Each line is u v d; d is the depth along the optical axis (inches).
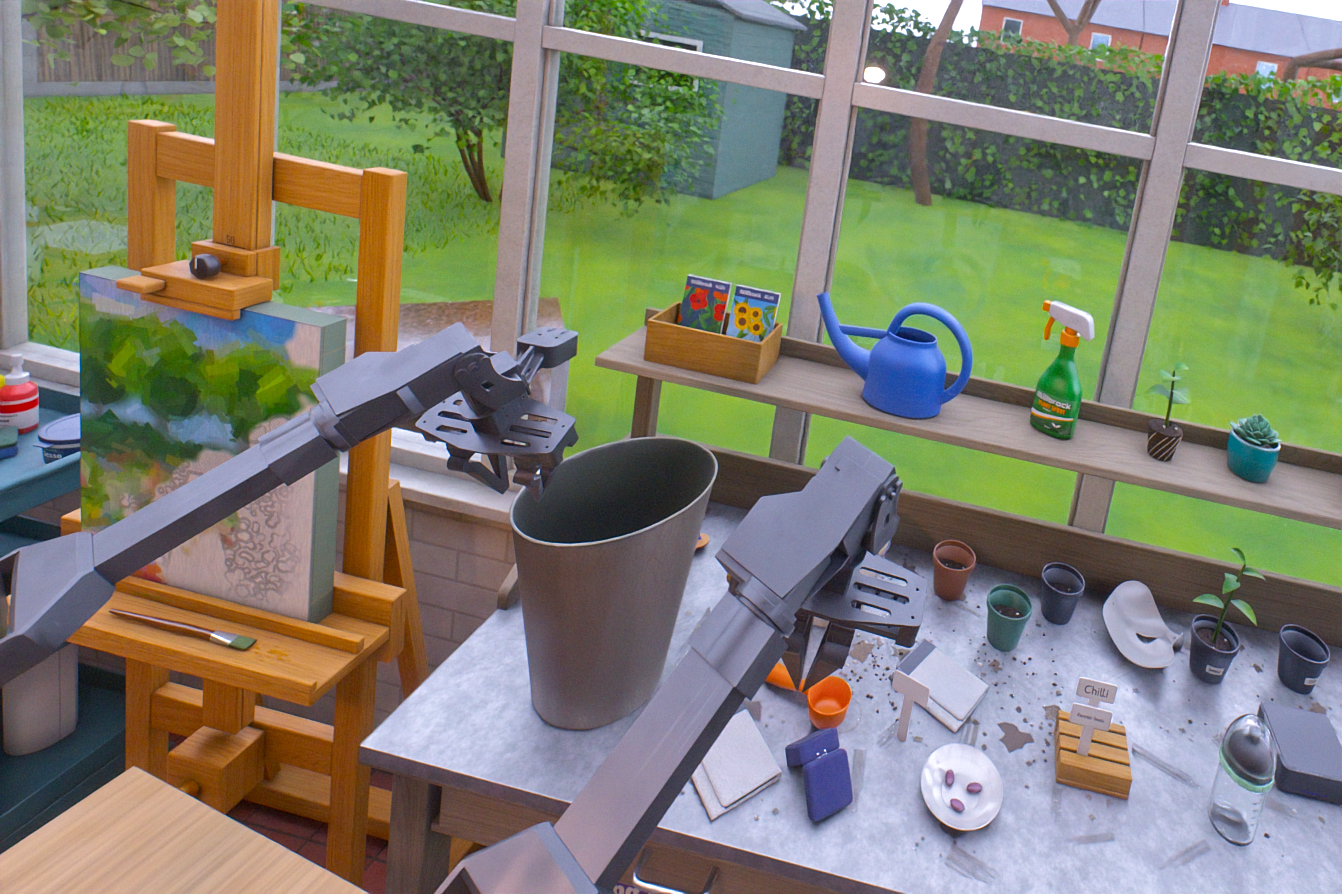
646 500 41.97
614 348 49.18
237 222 41.51
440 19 55.62
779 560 17.77
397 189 42.11
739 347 47.37
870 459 19.73
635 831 14.46
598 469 40.22
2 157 62.32
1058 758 37.78
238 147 40.89
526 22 54.74
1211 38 50.23
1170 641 48.20
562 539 39.03
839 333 48.52
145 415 41.98
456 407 28.29
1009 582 51.54
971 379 51.34
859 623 20.24
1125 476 44.72
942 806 34.83
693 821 32.65
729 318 51.03
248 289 40.37
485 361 25.31
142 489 42.67
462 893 14.39
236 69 40.28
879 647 43.89
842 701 39.37
